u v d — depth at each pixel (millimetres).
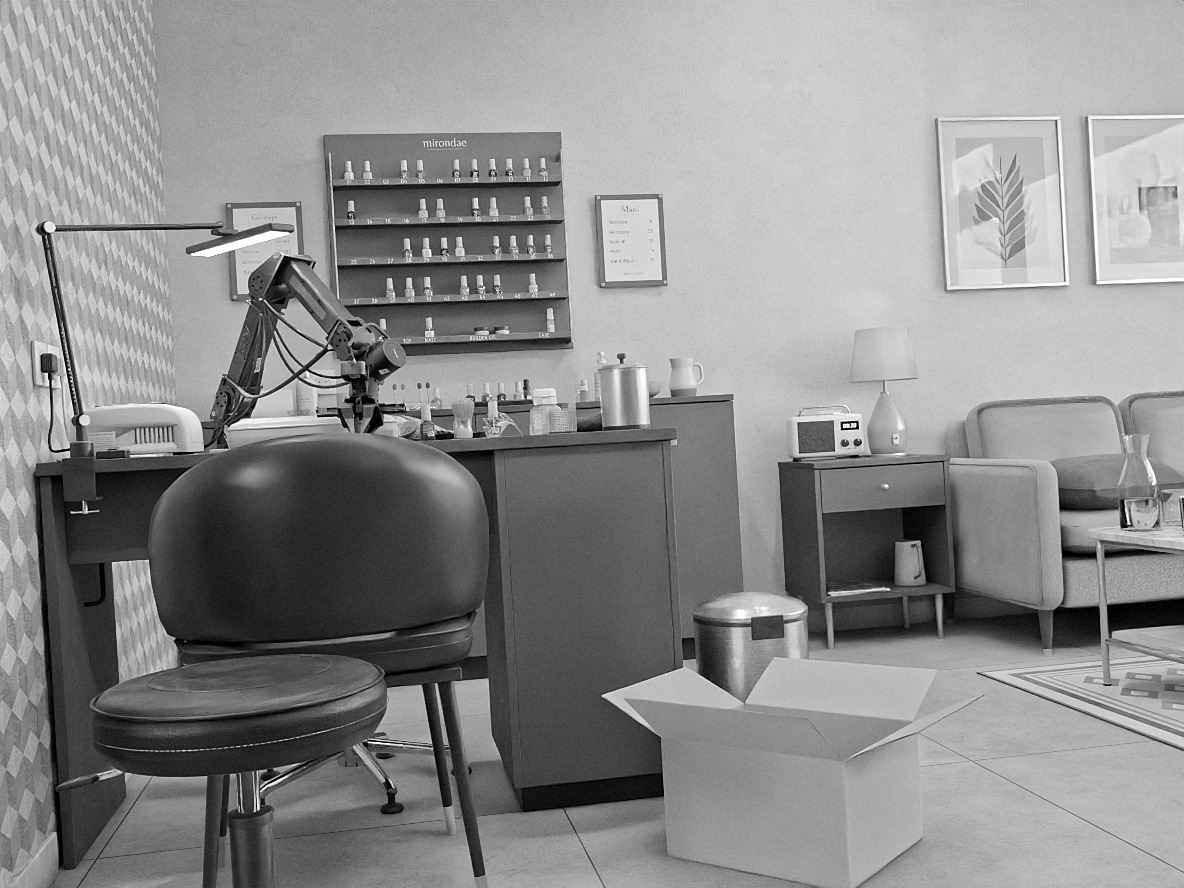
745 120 4291
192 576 1832
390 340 2355
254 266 3975
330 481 1798
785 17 4316
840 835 1932
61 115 2627
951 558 4038
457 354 4111
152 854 2314
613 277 4188
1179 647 2977
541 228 4146
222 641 1842
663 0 4237
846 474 3972
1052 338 4502
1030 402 4253
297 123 4017
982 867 2007
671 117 4243
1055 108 4503
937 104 4419
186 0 3954
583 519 2426
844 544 4337
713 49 4269
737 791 2047
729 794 2058
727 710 1927
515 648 2402
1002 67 4465
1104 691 3173
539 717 2411
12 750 2028
